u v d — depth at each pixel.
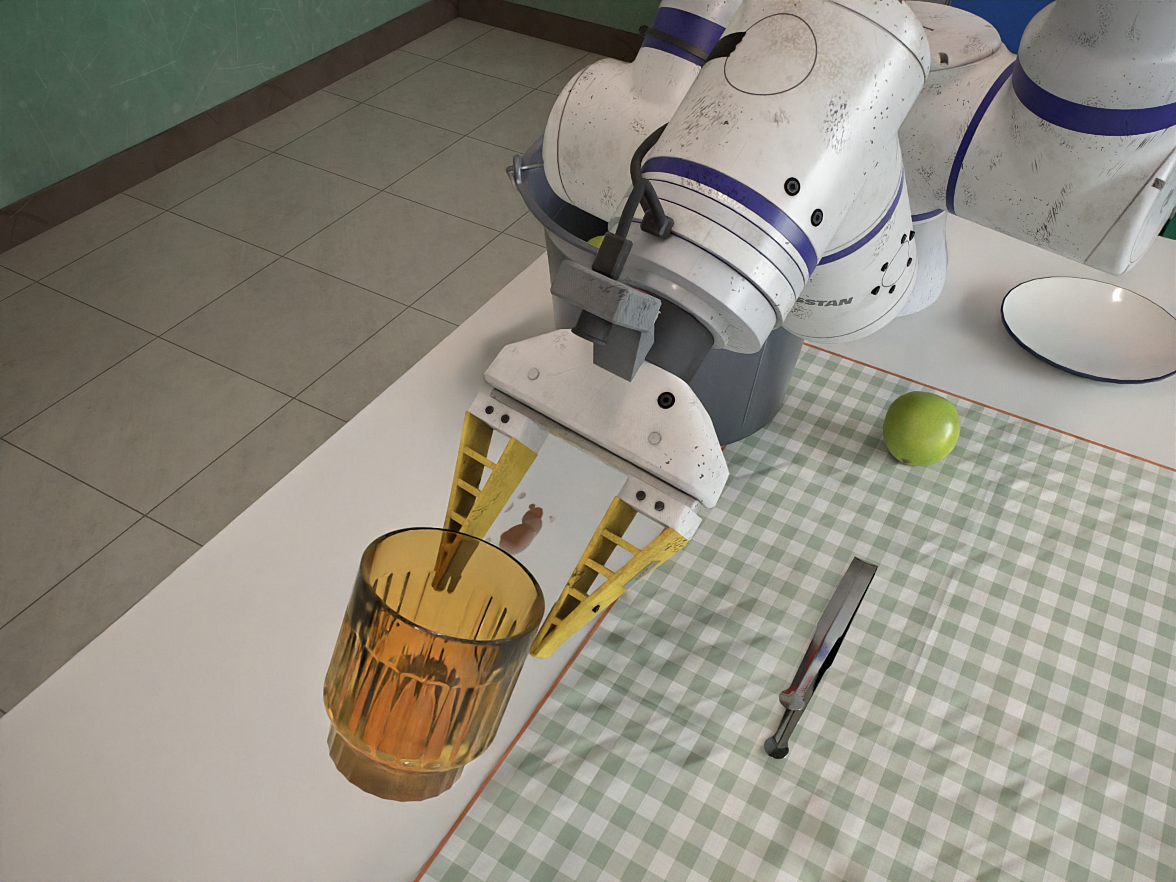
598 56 3.505
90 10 2.478
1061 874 0.671
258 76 3.009
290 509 0.889
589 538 0.874
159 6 2.637
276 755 0.716
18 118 2.419
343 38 3.261
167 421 2.069
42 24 2.388
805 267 0.473
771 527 0.889
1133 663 0.795
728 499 0.912
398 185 2.809
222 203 2.707
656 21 0.635
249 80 2.984
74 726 0.729
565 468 0.937
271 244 2.568
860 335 0.633
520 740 0.728
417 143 2.995
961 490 0.930
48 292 2.384
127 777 0.701
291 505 0.892
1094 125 0.851
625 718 0.744
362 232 2.624
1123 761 0.733
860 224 0.520
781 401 0.990
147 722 0.732
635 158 0.482
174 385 2.153
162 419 2.073
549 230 0.818
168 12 2.667
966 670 0.785
